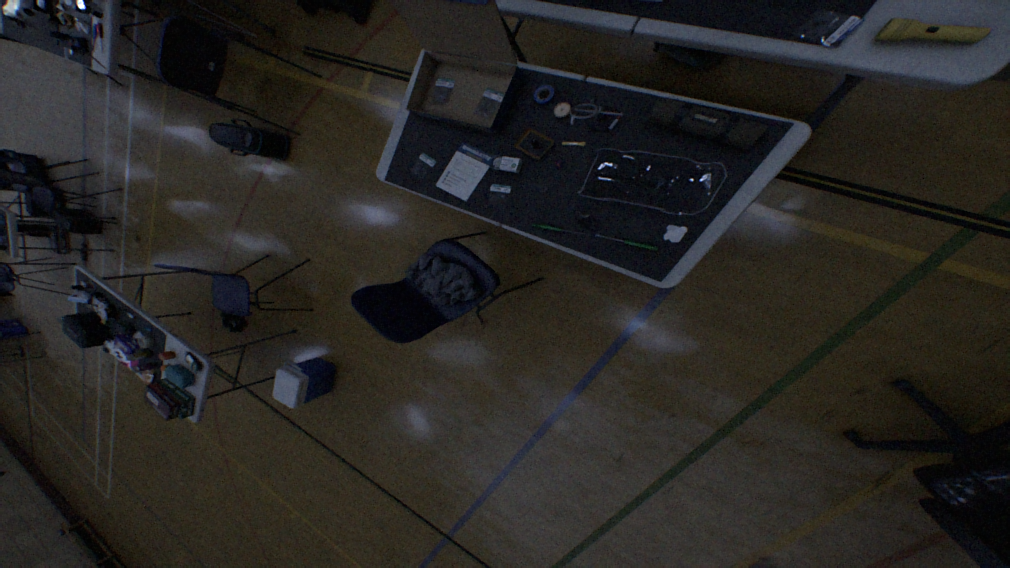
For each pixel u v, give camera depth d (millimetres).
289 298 2871
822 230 1400
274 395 2664
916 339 1354
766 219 1468
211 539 4570
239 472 3861
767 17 801
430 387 2440
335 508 3238
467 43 972
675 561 1959
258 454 3610
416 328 1540
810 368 1513
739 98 1421
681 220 957
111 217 3768
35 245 4946
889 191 1299
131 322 2512
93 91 3446
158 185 3321
